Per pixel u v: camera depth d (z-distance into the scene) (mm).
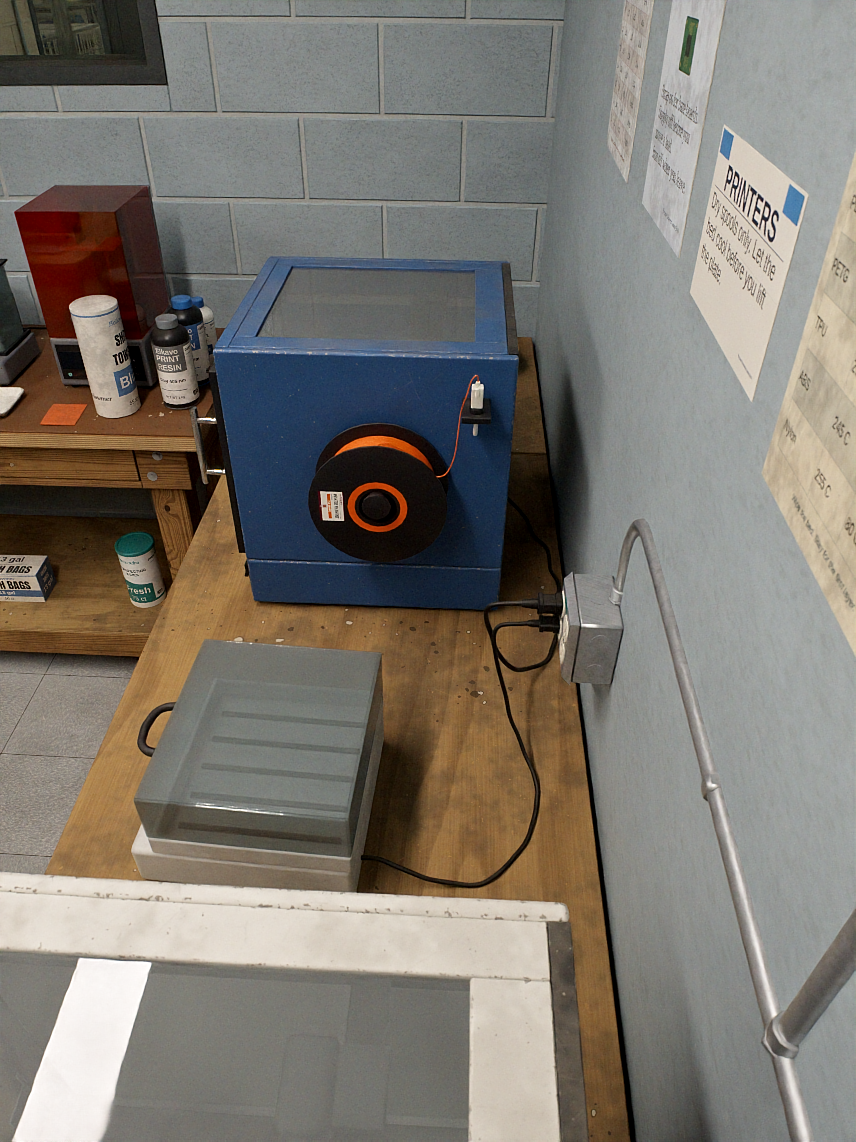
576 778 1143
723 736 616
